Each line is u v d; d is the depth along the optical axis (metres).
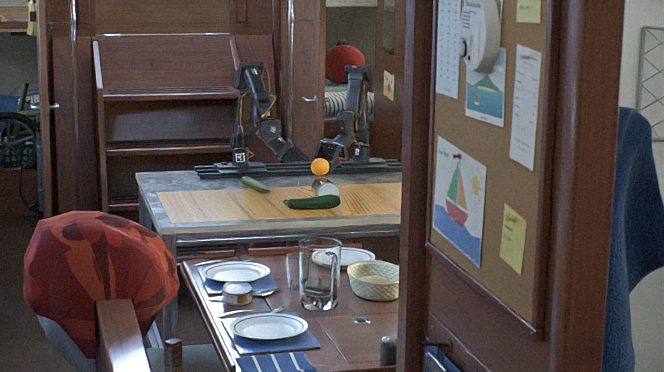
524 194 1.608
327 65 8.529
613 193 1.474
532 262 1.590
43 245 3.406
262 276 3.806
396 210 4.387
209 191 4.637
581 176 1.454
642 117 1.555
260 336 3.316
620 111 1.578
